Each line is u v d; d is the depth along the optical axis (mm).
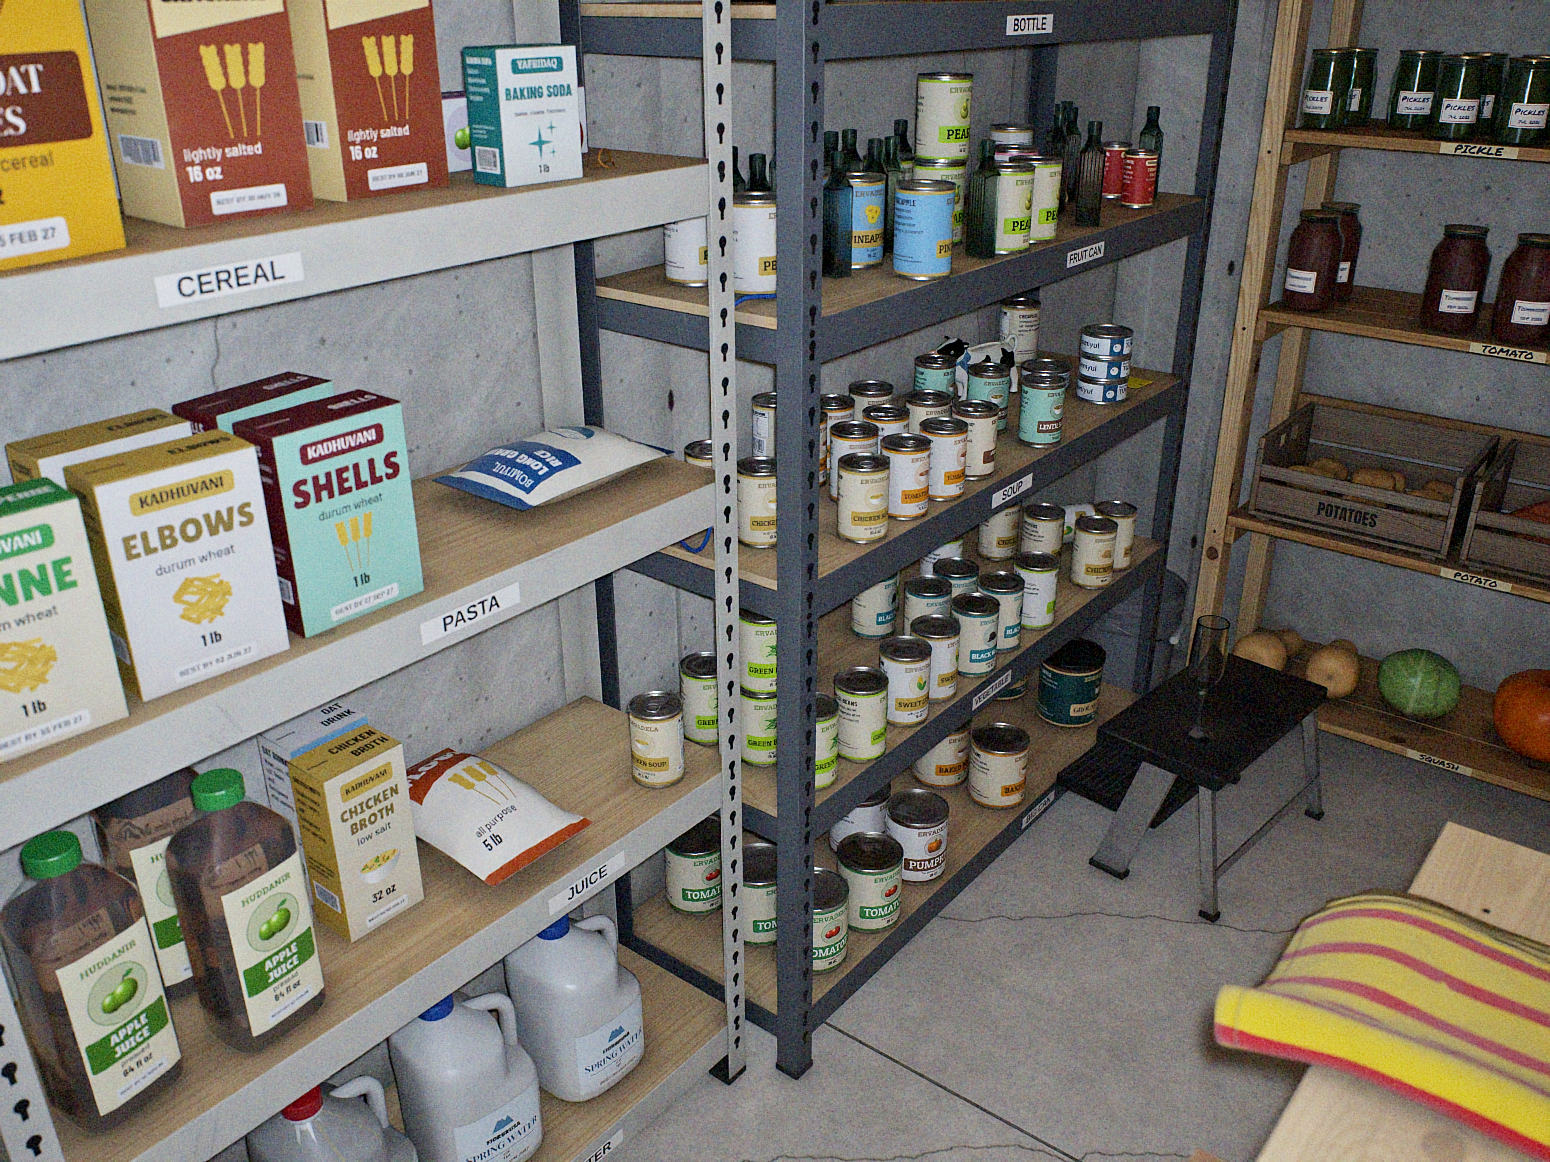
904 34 1445
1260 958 2122
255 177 1051
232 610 1082
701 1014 1862
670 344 1811
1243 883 2299
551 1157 1634
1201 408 2869
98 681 1002
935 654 1947
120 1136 1137
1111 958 2126
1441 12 2335
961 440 1801
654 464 1557
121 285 917
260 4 1015
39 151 878
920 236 1612
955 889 2169
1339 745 2711
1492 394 2493
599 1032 1679
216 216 1036
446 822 1454
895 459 1733
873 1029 1985
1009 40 1618
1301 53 2209
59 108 883
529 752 1709
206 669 1080
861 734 1811
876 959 2002
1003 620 2100
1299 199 2596
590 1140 1658
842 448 1786
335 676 1152
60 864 1063
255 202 1057
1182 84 2664
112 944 1095
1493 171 2368
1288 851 2383
